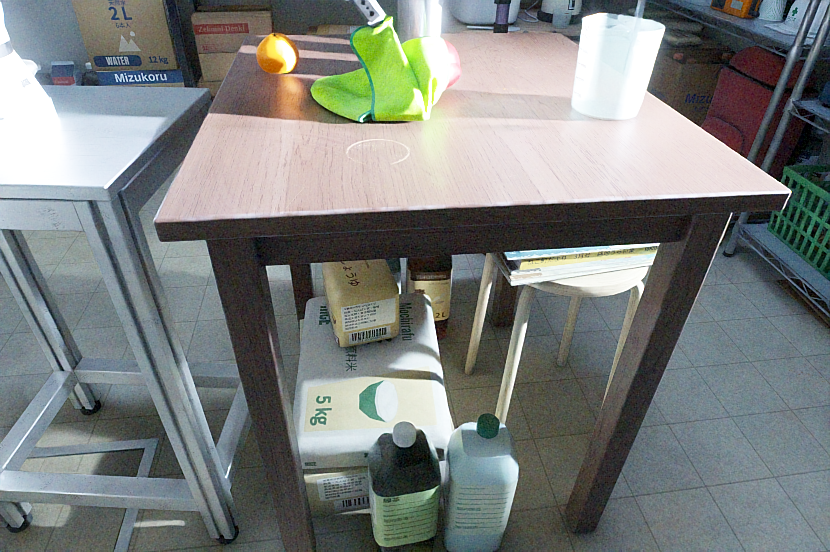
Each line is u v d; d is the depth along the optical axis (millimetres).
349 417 903
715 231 577
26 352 1282
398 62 640
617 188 513
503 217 493
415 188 503
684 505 1004
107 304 1433
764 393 1231
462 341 1351
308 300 1171
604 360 1308
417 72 640
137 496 845
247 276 530
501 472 781
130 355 1284
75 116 657
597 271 838
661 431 1141
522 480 1041
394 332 1033
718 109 1802
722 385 1249
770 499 1015
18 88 594
